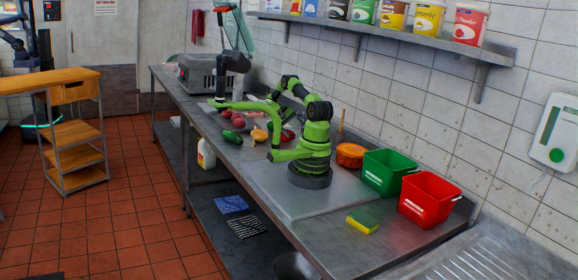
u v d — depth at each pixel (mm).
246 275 1629
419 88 1293
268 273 1662
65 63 3691
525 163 925
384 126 1497
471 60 920
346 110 1718
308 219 1046
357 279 828
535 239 903
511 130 961
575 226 790
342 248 926
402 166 1296
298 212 1047
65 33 3538
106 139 3534
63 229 2029
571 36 750
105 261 1847
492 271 859
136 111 4399
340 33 1673
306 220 1040
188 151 2192
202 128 1688
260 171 1281
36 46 2921
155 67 3143
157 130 3303
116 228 2164
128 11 3776
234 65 926
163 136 3175
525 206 933
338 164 1467
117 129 3846
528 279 824
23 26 4175
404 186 1088
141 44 4140
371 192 1222
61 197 2370
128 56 4029
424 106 1284
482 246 983
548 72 821
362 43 1545
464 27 872
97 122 3990
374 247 942
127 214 2337
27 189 2371
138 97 4426
